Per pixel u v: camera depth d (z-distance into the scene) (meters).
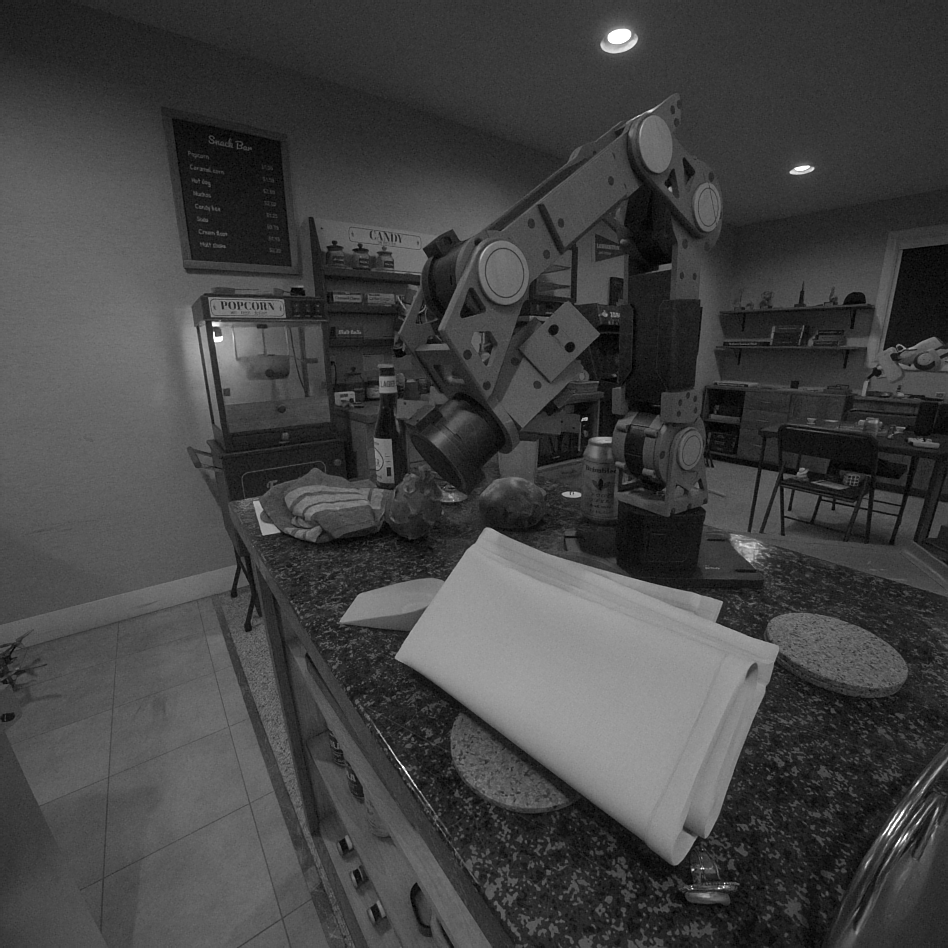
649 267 0.446
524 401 0.336
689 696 0.214
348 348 2.377
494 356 0.309
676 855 0.191
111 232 1.679
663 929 0.187
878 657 0.339
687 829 0.201
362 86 2.068
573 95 2.175
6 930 0.561
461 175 2.537
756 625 0.406
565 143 2.711
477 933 0.411
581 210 0.320
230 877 0.977
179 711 1.464
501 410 0.328
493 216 2.730
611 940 0.184
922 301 3.528
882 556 1.742
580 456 2.930
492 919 0.200
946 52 1.755
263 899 0.935
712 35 1.718
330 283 2.233
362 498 0.669
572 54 1.855
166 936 0.864
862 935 0.178
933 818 0.197
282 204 2.014
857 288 3.838
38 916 0.615
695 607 0.275
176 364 1.918
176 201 1.764
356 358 2.416
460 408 0.332
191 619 1.998
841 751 0.271
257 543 0.603
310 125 2.013
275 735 1.378
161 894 0.938
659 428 0.446
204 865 1.000
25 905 0.596
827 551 1.800
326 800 1.009
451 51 1.830
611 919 0.191
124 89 1.598
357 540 0.611
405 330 0.343
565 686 0.255
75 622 1.874
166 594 2.079
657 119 0.331
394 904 0.643
